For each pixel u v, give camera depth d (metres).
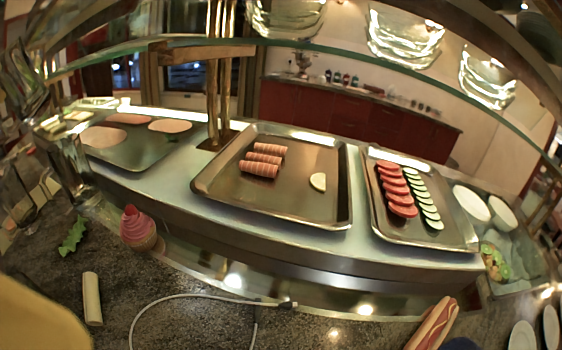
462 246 0.254
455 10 0.158
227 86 0.421
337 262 0.257
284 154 0.415
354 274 0.267
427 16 0.188
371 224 0.273
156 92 2.843
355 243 0.264
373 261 0.241
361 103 1.830
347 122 1.983
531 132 1.077
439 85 0.153
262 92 2.027
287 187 0.352
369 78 2.218
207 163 0.388
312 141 0.519
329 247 0.256
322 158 0.452
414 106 1.972
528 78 0.140
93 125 0.506
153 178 0.329
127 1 0.257
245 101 2.649
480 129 1.984
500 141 1.756
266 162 0.382
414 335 0.165
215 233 0.289
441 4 0.164
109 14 0.277
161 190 0.307
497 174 1.790
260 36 2.070
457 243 0.260
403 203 0.315
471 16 0.149
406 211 0.300
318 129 2.113
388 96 2.038
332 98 1.884
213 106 0.390
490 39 0.153
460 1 0.143
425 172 0.467
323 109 1.974
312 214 0.304
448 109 2.058
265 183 0.355
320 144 0.512
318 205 0.322
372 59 0.163
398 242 0.245
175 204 0.287
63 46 0.346
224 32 0.345
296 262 0.279
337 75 2.191
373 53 2.020
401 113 1.757
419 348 0.140
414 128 1.794
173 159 0.387
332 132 2.090
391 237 0.274
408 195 0.345
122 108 0.626
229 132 0.497
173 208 0.284
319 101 1.937
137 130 0.486
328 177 0.392
